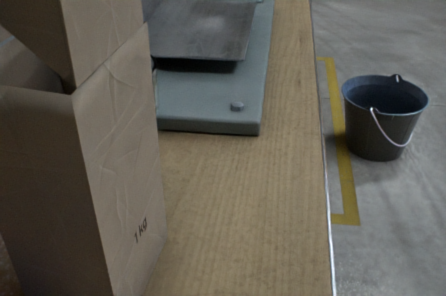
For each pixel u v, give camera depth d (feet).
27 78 1.033
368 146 5.755
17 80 0.998
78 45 0.762
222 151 1.809
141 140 1.110
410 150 6.090
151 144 1.186
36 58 1.062
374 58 8.516
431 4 11.273
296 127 1.953
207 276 1.308
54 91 1.152
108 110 0.909
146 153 1.158
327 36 9.392
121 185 1.021
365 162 5.872
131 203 1.095
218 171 1.705
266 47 2.468
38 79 1.076
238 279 1.299
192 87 2.090
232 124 1.866
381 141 5.636
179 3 2.792
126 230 1.088
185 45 2.251
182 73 2.208
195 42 2.282
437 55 8.673
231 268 1.332
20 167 0.889
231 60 2.139
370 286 4.279
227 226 1.472
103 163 0.920
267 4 3.071
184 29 2.429
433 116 6.813
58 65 0.757
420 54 8.698
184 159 1.766
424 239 4.766
